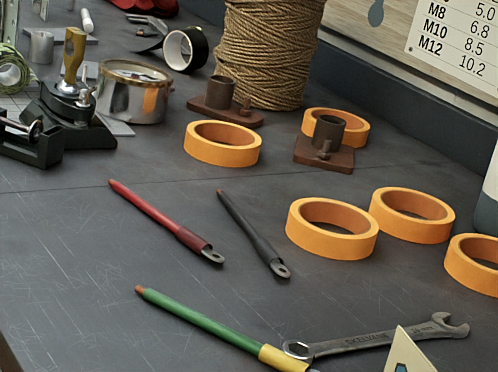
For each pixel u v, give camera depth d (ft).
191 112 3.983
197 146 3.443
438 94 4.235
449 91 4.175
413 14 4.218
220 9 5.674
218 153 3.416
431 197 3.339
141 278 2.505
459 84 4.004
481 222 3.280
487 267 2.843
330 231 2.864
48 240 2.605
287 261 2.784
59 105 3.270
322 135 3.720
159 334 2.257
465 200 3.618
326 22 4.768
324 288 2.665
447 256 2.964
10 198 2.815
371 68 4.510
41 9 5.056
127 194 2.955
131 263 2.574
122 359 2.125
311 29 4.168
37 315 2.229
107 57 4.551
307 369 2.183
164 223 2.809
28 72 3.680
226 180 3.312
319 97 4.634
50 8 5.299
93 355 2.117
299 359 2.226
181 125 3.792
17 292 2.310
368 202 3.387
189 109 4.009
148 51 4.821
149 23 5.369
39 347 2.104
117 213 2.866
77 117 3.245
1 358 2.186
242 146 3.454
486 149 3.913
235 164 3.447
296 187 3.385
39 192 2.898
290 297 2.572
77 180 3.046
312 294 2.615
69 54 3.319
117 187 2.996
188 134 3.488
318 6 4.142
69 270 2.467
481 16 3.869
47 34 4.258
